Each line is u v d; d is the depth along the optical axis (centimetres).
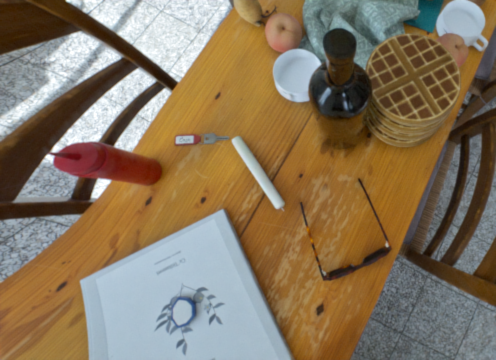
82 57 146.8
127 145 138.4
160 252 57.2
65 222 128.9
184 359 53.4
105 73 74.2
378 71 56.4
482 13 73.8
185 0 159.2
